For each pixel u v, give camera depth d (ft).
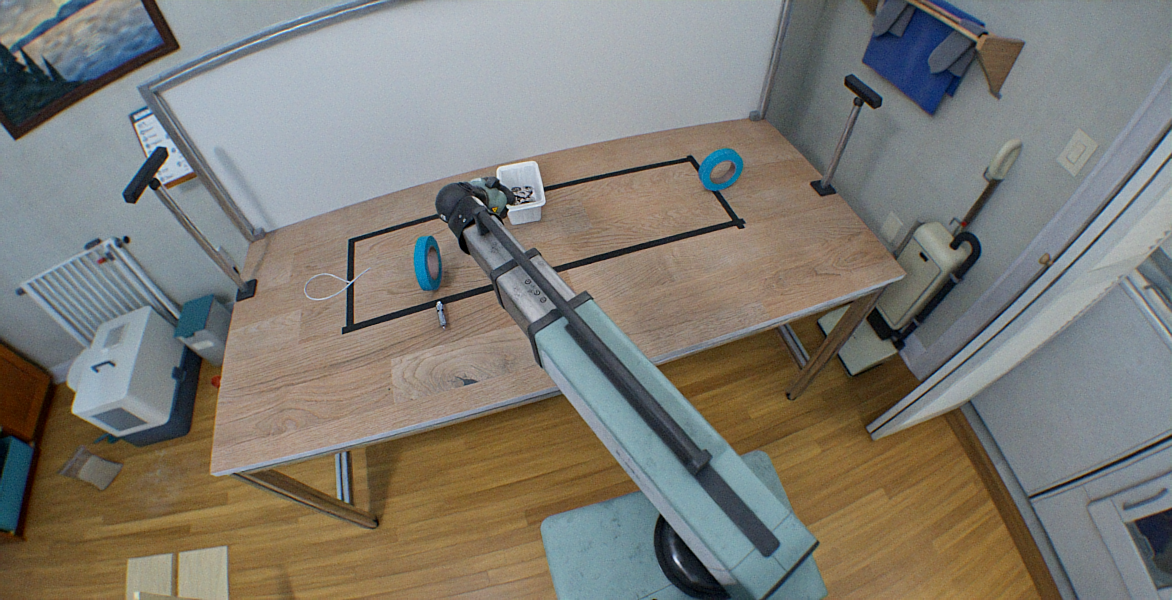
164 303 5.558
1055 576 3.709
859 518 4.592
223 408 2.864
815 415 5.403
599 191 4.014
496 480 5.135
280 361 3.097
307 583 4.361
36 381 5.252
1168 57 1.662
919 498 4.629
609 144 4.441
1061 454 3.776
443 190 2.428
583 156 4.335
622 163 4.247
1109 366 3.099
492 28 3.221
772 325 3.324
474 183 2.859
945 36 3.486
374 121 3.529
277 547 4.589
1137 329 2.742
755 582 1.237
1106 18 2.030
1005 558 3.999
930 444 5.011
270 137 3.261
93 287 4.879
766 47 4.009
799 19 5.397
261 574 4.377
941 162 4.384
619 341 1.775
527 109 3.932
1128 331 2.844
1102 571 3.107
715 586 1.518
